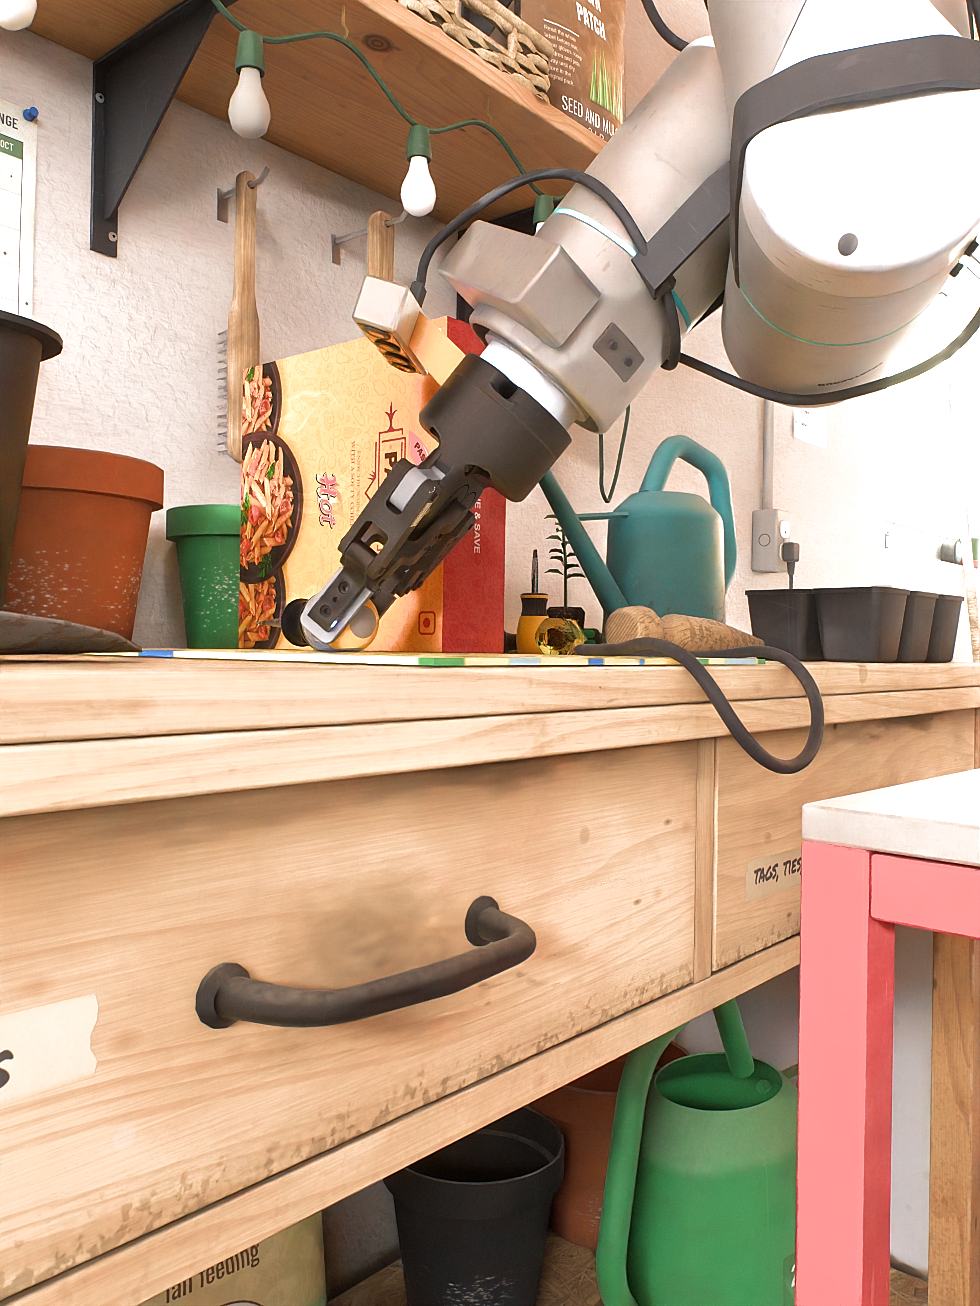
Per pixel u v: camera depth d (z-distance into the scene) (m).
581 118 1.097
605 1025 0.513
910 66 0.386
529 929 0.408
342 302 1.106
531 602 1.022
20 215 0.844
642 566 1.004
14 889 0.289
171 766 0.293
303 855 0.366
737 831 0.612
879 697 0.702
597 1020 0.505
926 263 0.399
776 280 0.441
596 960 0.503
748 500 1.813
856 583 2.186
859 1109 0.438
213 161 0.983
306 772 0.330
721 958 0.599
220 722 0.305
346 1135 0.383
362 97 0.942
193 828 0.332
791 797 0.667
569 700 0.436
